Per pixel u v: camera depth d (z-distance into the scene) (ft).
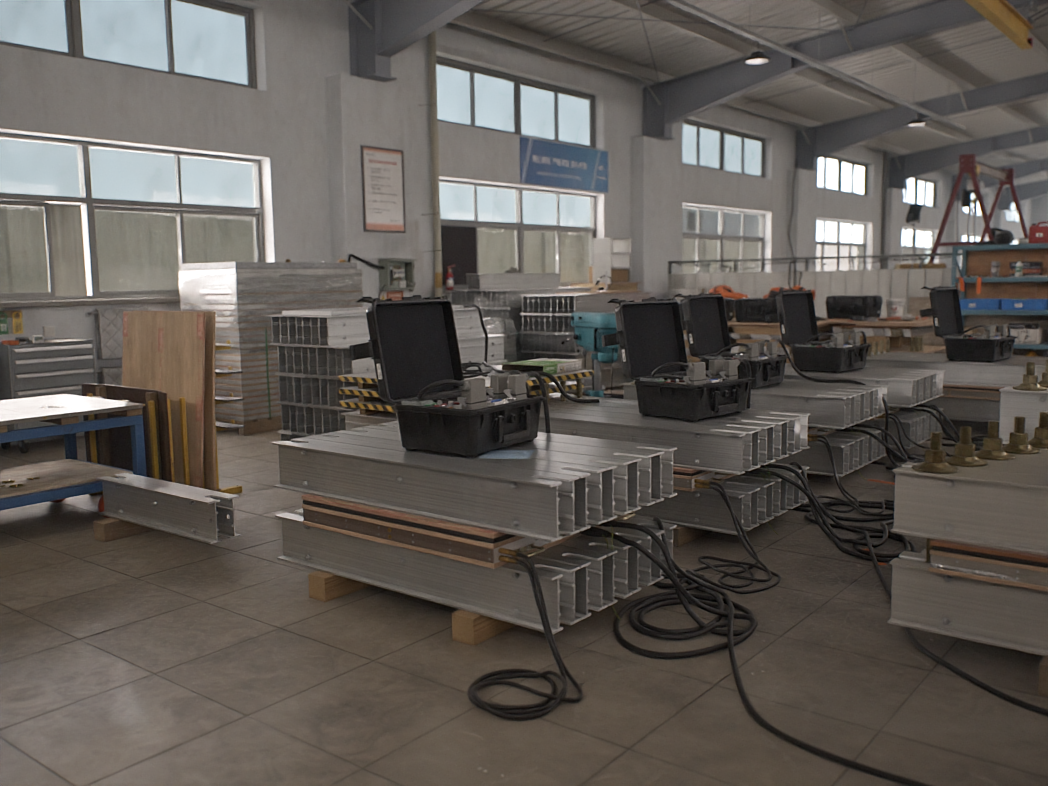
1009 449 10.943
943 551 9.768
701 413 15.178
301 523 12.832
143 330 18.947
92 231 26.741
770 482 14.850
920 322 30.662
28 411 16.019
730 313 33.491
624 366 16.007
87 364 24.733
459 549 10.741
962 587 9.873
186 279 26.939
